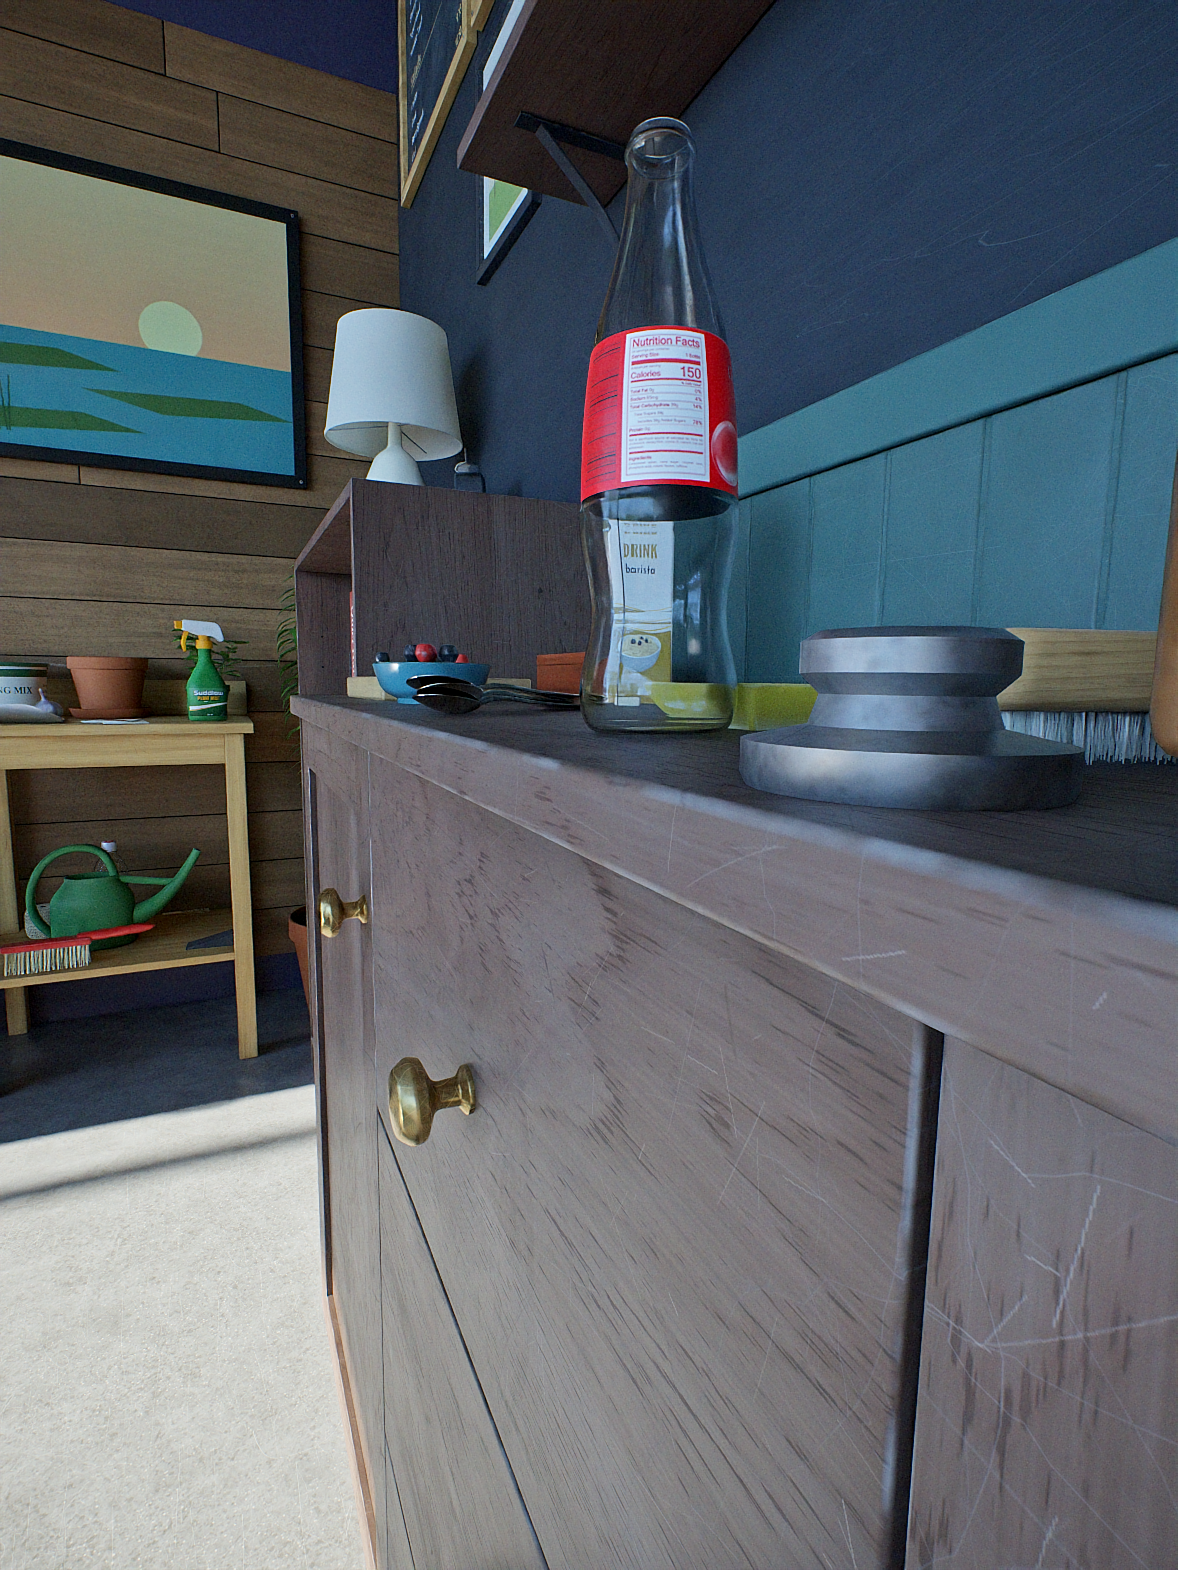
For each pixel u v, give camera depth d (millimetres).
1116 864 90
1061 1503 96
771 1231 146
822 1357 134
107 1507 846
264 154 1999
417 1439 471
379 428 1652
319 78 2030
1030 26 516
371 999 556
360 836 569
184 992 2159
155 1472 884
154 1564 793
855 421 657
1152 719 80
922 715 138
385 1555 612
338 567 1602
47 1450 908
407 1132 309
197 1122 1580
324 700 713
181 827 2108
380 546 977
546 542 1067
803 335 724
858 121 653
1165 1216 83
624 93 854
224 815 2148
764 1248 148
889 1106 118
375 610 984
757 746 147
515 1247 284
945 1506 112
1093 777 178
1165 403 453
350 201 2095
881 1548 124
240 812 1774
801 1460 141
